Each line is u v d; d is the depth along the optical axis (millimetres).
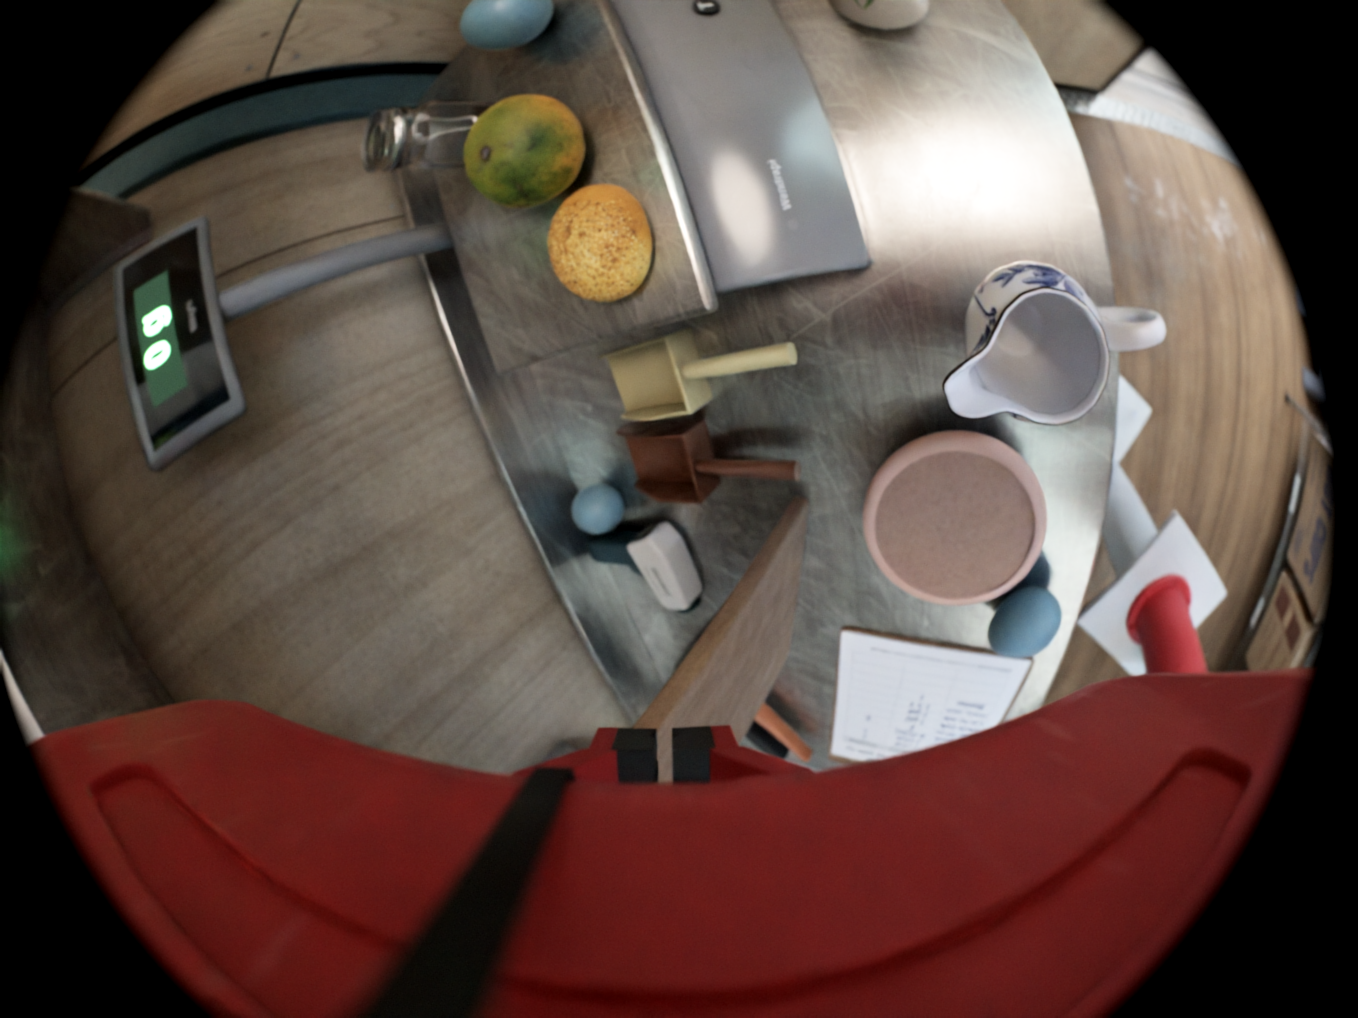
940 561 280
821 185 193
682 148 192
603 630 604
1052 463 225
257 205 204
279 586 285
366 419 354
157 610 172
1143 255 383
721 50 151
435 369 411
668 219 206
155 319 115
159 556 179
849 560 381
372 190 307
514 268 286
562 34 149
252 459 261
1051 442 219
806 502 365
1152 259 365
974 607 321
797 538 364
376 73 231
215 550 231
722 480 420
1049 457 225
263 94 129
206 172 132
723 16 135
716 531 461
